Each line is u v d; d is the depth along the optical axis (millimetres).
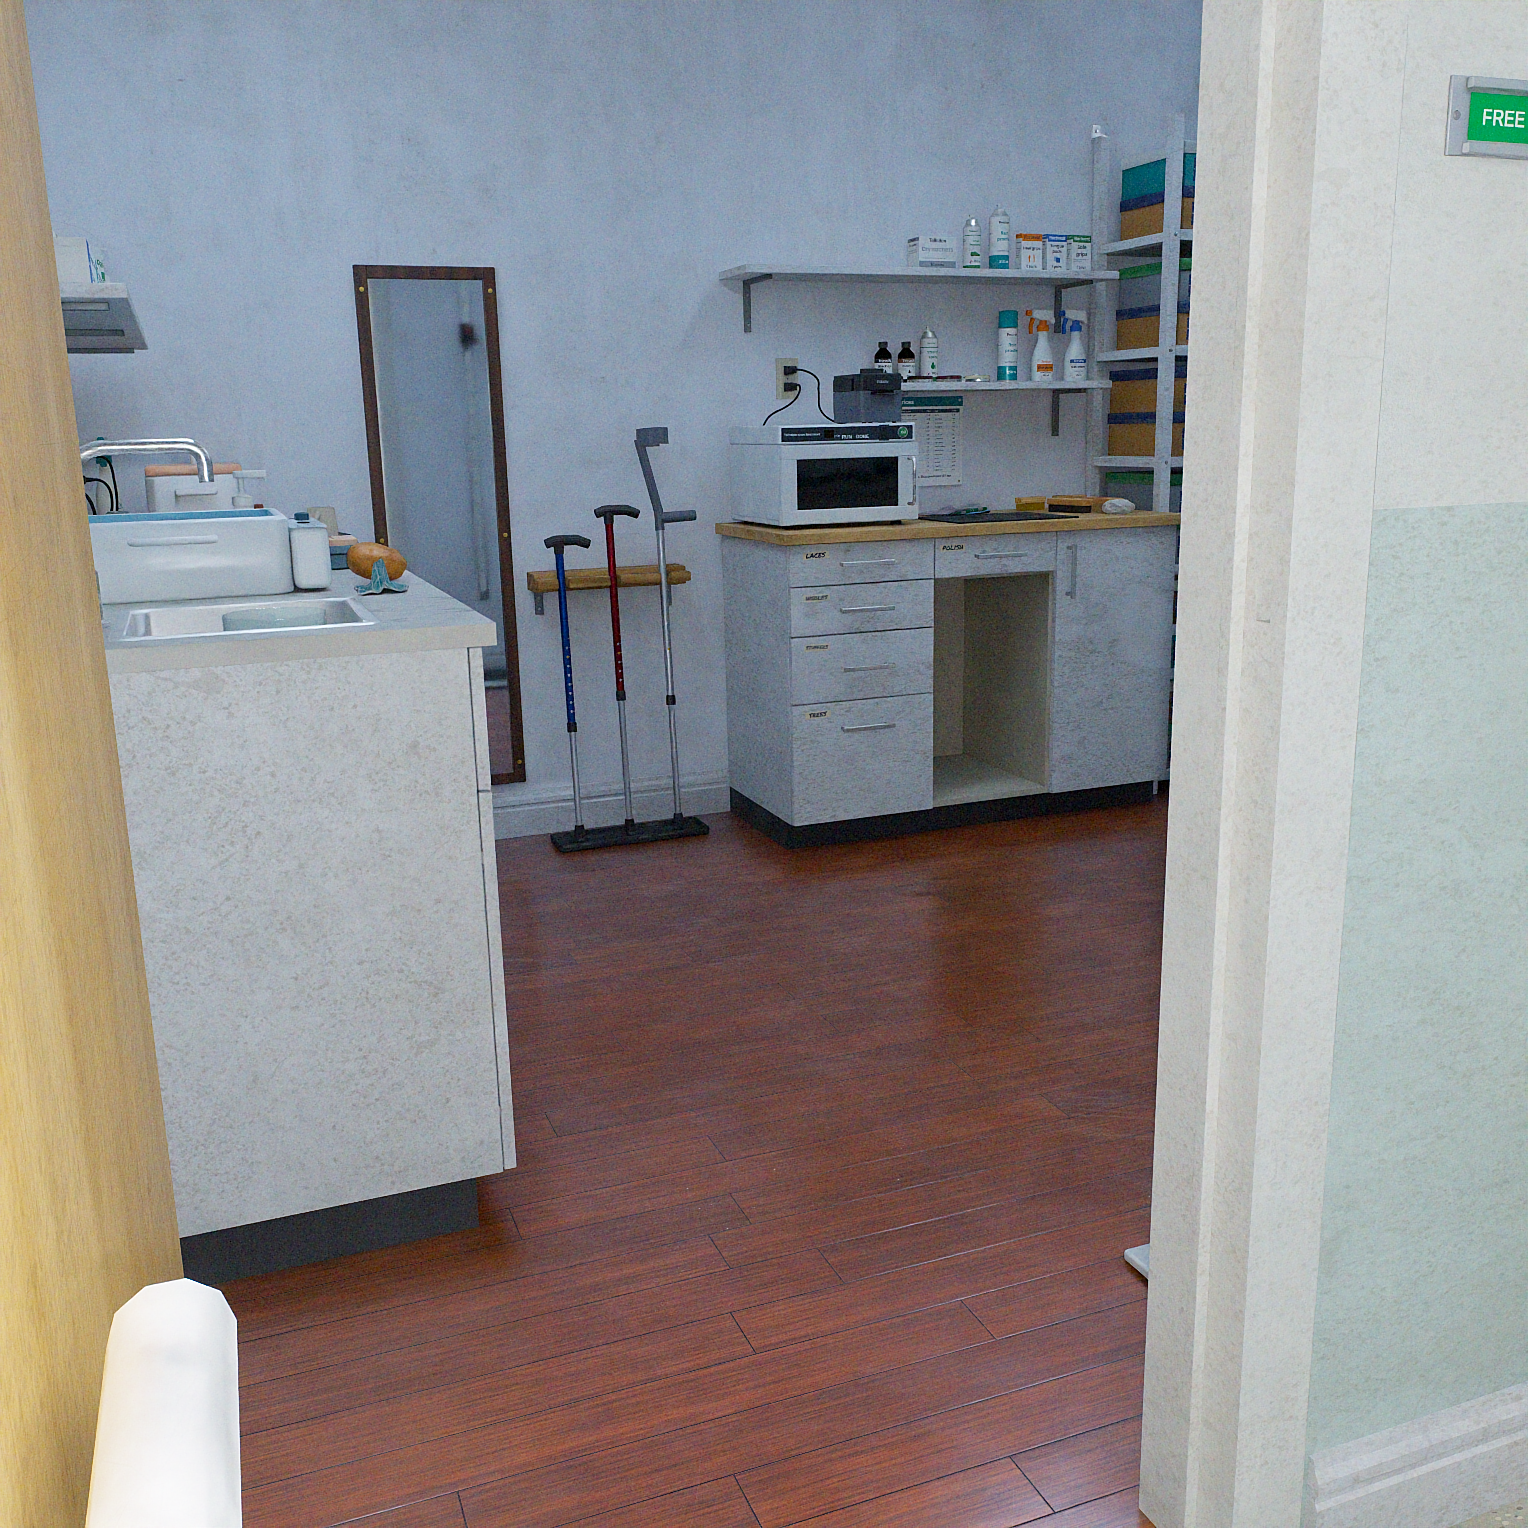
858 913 3413
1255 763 1239
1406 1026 1349
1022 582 4155
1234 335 1209
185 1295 209
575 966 3116
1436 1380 1468
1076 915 3366
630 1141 2346
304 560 2339
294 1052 1949
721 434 4117
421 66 3635
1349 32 1094
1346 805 1251
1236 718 1252
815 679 3798
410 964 1984
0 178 613
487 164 3740
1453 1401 1484
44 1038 489
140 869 1829
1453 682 1283
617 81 3817
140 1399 187
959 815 4117
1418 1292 1431
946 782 4232
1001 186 4279
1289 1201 1323
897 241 4195
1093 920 3330
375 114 3619
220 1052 1913
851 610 3755
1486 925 1361
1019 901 3473
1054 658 4059
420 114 3657
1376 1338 1422
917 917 3377
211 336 3584
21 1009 451
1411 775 1287
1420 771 1290
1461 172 1173
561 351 3905
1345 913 1292
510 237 3797
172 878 1845
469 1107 2058
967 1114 2412
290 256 3613
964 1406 1697
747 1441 1647
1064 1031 2730
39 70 3339
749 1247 2035
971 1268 1973
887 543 3795
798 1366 1776
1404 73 1121
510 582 3959
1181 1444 1423
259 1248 1989
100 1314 553
